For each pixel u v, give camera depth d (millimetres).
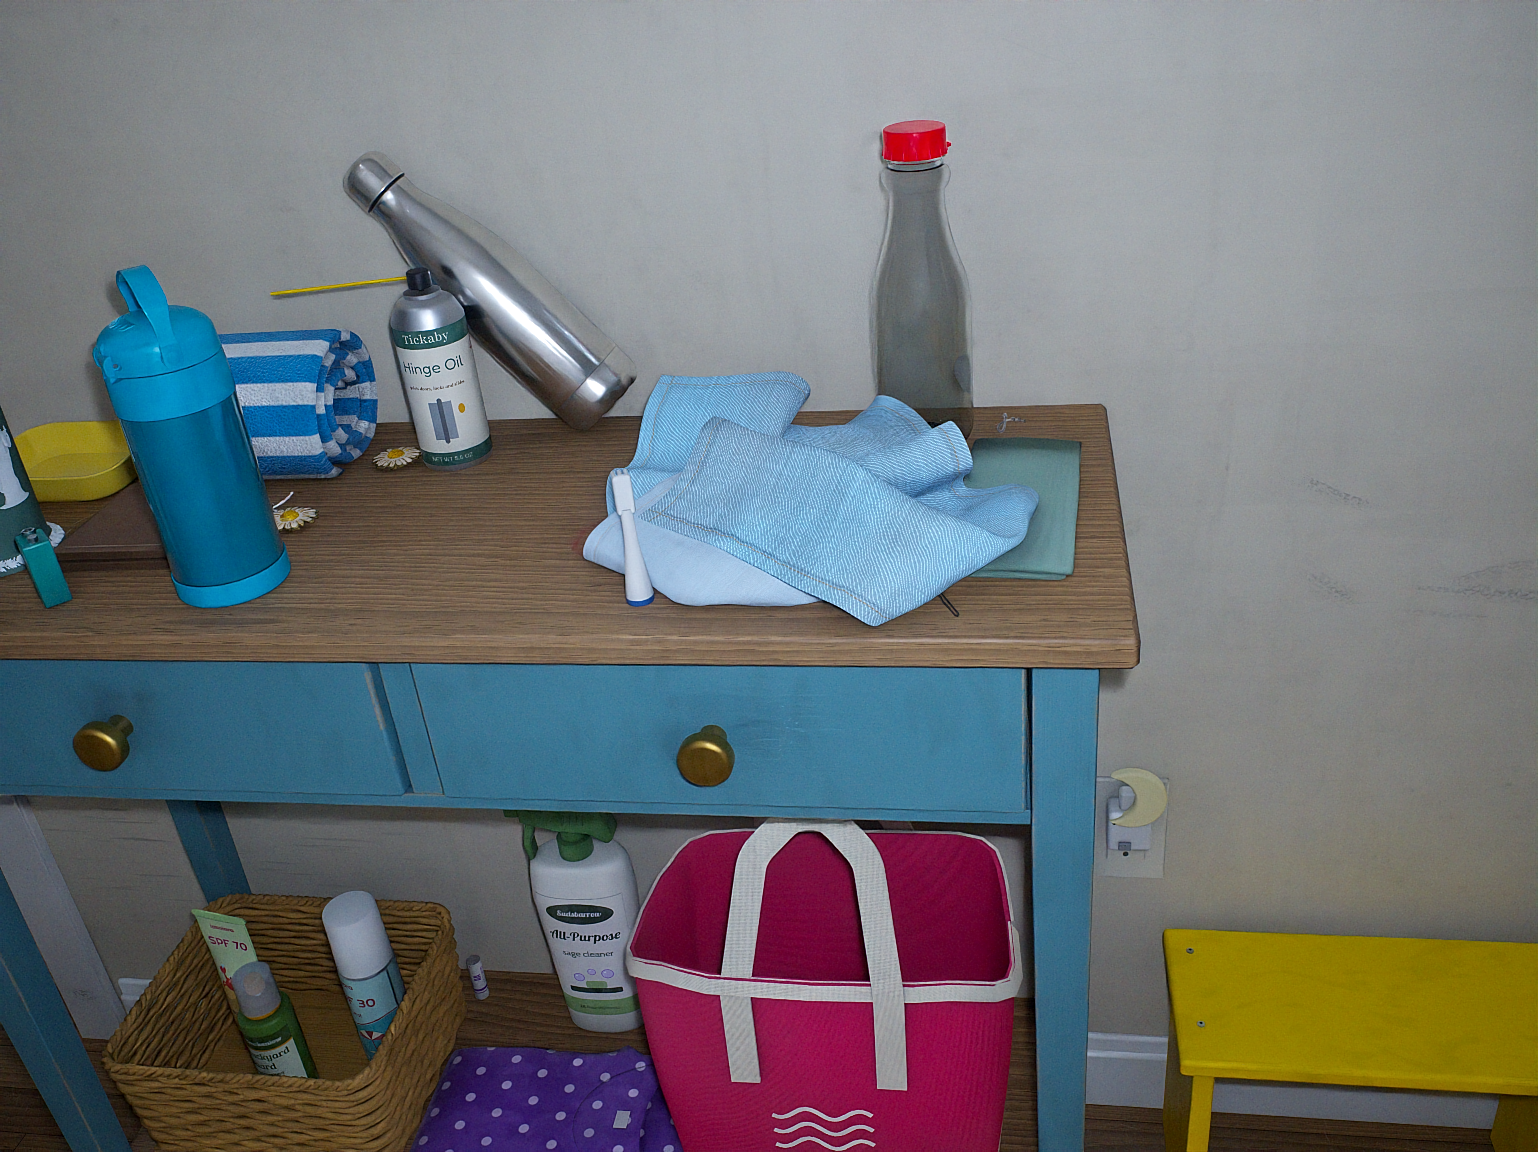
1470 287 948
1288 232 948
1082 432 970
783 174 983
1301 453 1027
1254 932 1236
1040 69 920
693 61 953
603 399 1018
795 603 791
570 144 996
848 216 991
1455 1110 1320
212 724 889
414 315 960
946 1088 1011
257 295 1098
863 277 1012
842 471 799
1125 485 1062
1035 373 1028
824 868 1142
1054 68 919
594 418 1027
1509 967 1172
